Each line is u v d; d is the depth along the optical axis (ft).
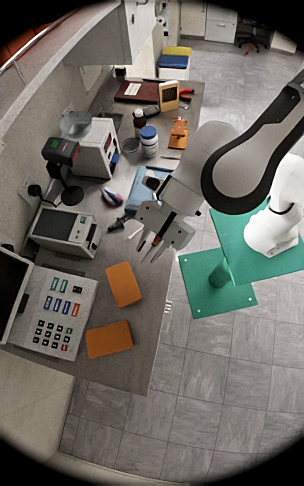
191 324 4.915
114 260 2.422
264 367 4.453
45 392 3.362
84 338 2.128
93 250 2.388
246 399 4.238
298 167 1.648
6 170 1.966
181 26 9.260
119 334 1.930
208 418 4.155
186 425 4.132
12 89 0.957
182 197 1.318
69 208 2.722
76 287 2.195
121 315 2.193
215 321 4.904
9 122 0.911
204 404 4.269
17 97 0.920
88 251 2.261
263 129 0.877
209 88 8.101
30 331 2.002
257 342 4.665
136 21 2.035
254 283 5.169
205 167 1.018
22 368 2.680
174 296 5.176
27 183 2.243
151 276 2.327
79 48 2.150
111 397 4.428
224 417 4.138
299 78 0.815
